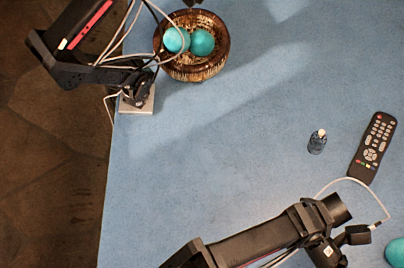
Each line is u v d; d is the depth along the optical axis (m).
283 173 1.429
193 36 1.498
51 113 2.356
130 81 1.348
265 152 1.451
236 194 1.408
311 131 1.474
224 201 1.401
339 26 1.602
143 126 1.482
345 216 1.122
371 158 1.416
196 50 1.500
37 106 2.369
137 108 1.482
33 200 2.207
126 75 1.321
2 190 2.224
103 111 2.358
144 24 1.608
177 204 1.398
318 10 1.624
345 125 1.480
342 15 1.617
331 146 1.457
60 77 1.118
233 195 1.407
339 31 1.595
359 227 1.155
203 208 1.394
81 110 2.360
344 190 1.410
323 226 1.111
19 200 2.207
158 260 1.344
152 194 1.409
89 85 2.407
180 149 1.456
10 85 2.410
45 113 2.356
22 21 2.537
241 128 1.478
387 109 1.498
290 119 1.488
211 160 1.444
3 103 2.376
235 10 1.625
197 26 1.587
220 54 1.470
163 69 1.509
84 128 2.328
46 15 2.551
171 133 1.474
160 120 1.489
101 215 2.184
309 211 1.076
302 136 1.469
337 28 1.599
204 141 1.464
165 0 1.640
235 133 1.473
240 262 0.973
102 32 2.512
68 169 2.257
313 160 1.442
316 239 1.085
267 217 1.384
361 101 1.508
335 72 1.543
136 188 1.415
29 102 2.377
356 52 1.568
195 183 1.419
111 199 1.404
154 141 1.465
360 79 1.534
